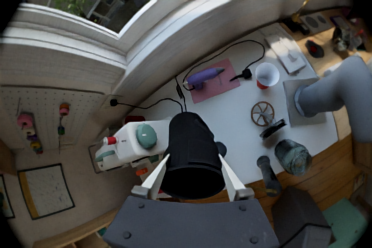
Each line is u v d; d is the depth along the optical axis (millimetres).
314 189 719
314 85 206
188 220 72
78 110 431
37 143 336
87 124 638
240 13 285
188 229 64
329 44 211
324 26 189
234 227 62
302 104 288
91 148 998
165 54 402
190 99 535
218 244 50
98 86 406
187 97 541
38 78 165
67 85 290
